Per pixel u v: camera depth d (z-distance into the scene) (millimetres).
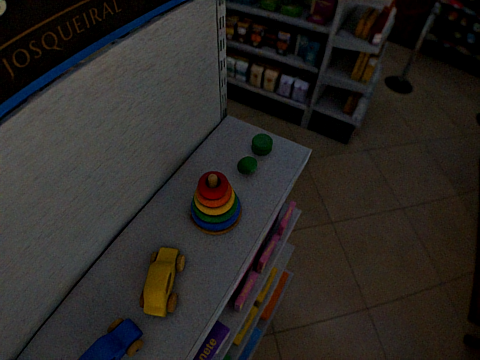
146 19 382
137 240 547
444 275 1636
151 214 582
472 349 1345
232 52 2335
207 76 596
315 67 1979
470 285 1586
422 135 2394
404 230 1833
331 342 1433
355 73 1853
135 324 440
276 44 2093
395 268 1676
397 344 1411
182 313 467
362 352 1396
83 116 360
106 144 422
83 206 434
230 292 489
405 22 3168
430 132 2421
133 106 438
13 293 365
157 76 456
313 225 1859
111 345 387
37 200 348
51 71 294
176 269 490
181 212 586
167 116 532
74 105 339
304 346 1425
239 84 2398
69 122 344
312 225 1859
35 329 436
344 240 1794
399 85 2783
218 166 661
